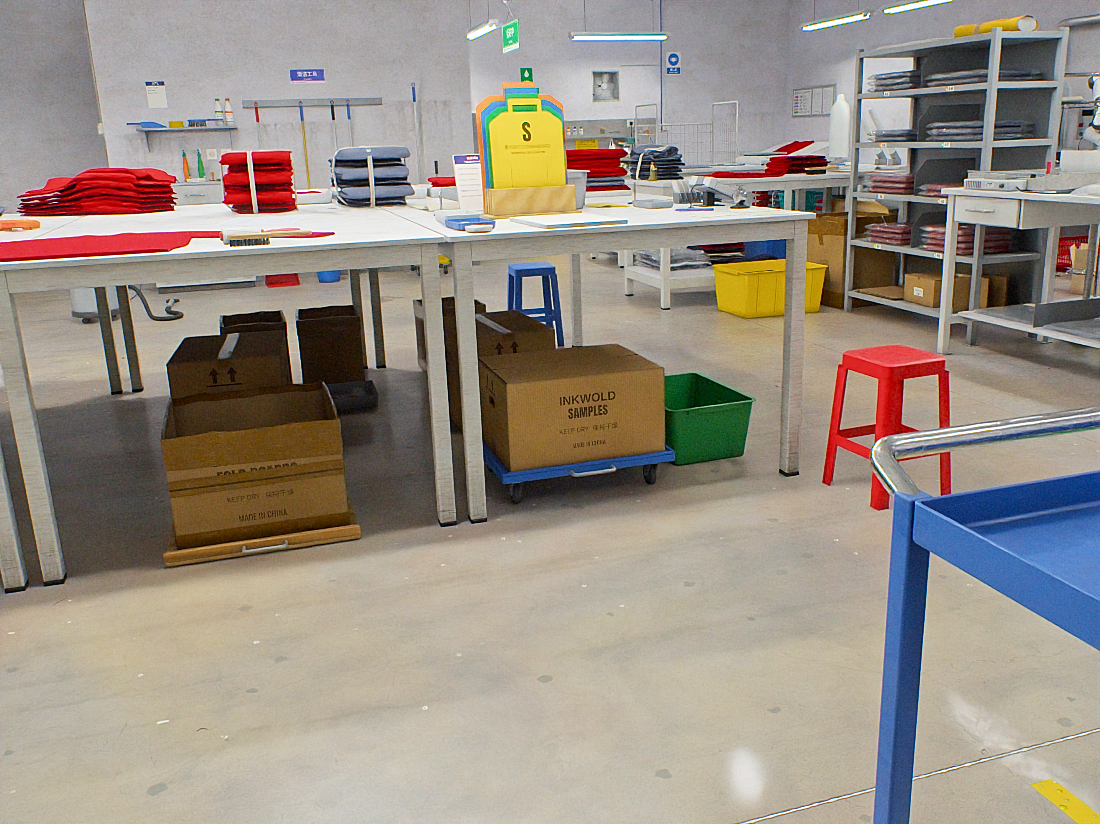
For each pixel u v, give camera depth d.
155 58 8.069
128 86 8.059
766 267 6.649
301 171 8.640
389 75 8.664
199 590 2.650
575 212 3.392
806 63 12.045
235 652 2.318
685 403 3.960
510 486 3.179
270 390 3.303
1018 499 0.815
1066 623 0.641
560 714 2.024
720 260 7.102
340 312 5.045
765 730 1.947
